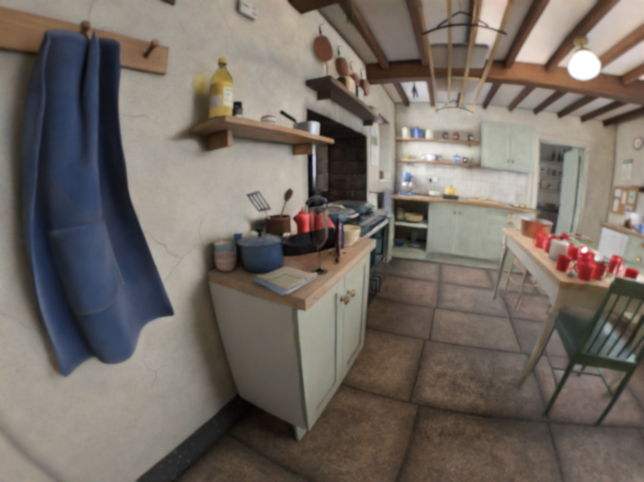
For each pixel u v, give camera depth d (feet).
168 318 2.306
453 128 10.305
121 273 1.750
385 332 5.991
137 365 1.918
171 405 2.272
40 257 1.058
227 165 2.869
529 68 4.537
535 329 5.098
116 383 1.665
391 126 10.893
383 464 2.597
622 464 1.280
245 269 2.748
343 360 3.715
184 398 2.467
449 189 10.550
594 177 7.186
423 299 7.533
